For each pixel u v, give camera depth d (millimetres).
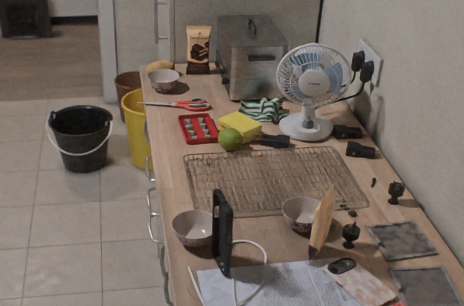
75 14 4720
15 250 2561
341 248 1326
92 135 2921
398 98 1573
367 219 1416
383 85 1658
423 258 1308
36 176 3025
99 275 2462
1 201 2841
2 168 3070
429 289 1228
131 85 3544
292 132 1707
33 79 3939
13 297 2334
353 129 1729
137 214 2808
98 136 2951
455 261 1303
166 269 2039
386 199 1486
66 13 4702
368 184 1537
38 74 4004
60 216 2769
